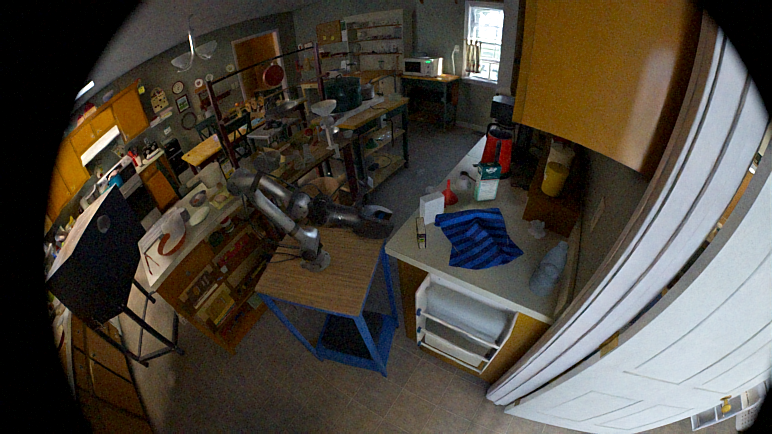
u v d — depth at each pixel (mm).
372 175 2584
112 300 776
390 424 1282
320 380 1444
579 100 332
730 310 238
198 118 2978
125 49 679
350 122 1923
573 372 683
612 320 481
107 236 807
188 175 3039
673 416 612
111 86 1123
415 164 3047
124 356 1144
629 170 474
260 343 1578
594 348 593
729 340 267
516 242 958
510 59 1944
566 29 255
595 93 306
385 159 2910
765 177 97
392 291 1368
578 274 712
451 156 3184
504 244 944
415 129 3782
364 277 934
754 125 90
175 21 969
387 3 2748
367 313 1501
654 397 564
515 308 806
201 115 3008
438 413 1327
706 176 200
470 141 3504
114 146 1650
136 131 1832
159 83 1938
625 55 227
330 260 985
